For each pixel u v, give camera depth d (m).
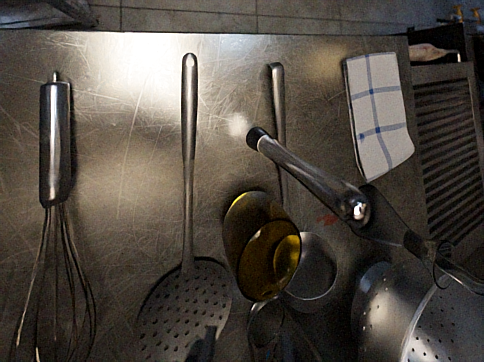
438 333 0.388
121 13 0.994
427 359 0.376
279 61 0.356
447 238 0.658
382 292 0.324
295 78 0.367
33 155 0.217
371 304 0.325
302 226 0.344
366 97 0.427
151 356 0.236
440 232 0.649
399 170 0.462
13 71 0.217
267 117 0.336
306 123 0.368
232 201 0.300
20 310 0.184
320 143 0.376
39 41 0.228
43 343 0.207
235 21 1.239
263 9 1.329
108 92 0.250
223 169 0.299
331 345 0.346
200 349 0.120
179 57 0.288
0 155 0.207
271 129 0.337
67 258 0.216
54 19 0.783
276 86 0.321
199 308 0.265
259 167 0.322
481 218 0.744
